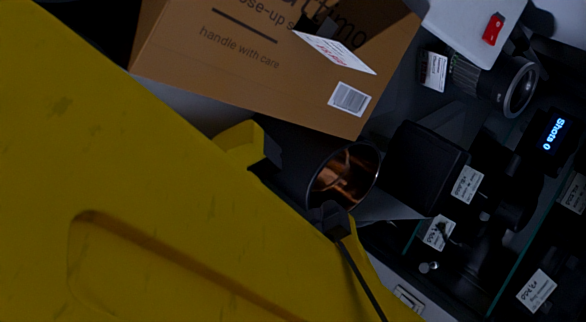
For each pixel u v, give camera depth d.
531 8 0.637
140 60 0.200
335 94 0.313
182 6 0.203
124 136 0.075
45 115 0.064
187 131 0.092
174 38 0.207
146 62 0.203
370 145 0.381
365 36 0.309
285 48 0.259
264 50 0.248
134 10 0.203
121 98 0.079
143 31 0.200
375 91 0.349
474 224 0.751
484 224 0.750
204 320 0.074
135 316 0.063
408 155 0.495
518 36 0.548
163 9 0.198
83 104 0.071
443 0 0.376
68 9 0.218
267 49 0.249
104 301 0.060
